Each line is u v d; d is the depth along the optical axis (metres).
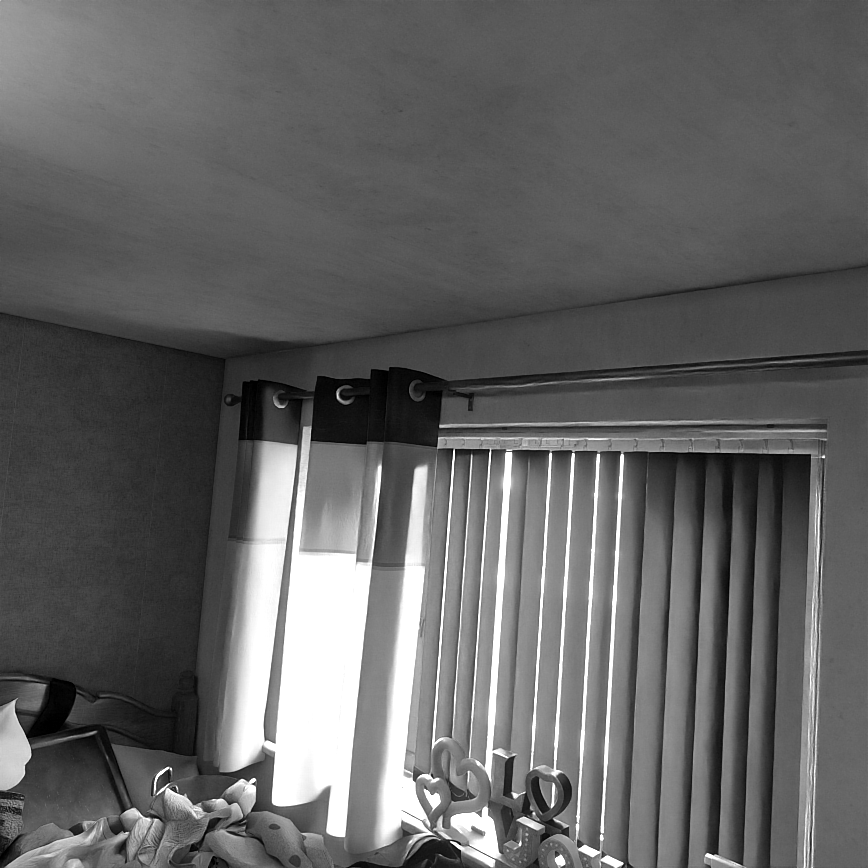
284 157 1.104
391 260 1.568
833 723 1.349
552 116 0.929
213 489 3.020
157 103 0.969
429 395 2.116
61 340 2.577
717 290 1.593
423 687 2.229
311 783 2.235
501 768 1.898
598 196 1.162
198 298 2.036
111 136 1.076
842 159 0.986
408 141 1.024
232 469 2.932
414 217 1.310
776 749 1.512
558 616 1.906
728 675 1.596
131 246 1.603
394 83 0.880
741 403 1.531
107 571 2.700
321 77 0.878
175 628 2.900
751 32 0.739
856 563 1.351
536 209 1.233
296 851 1.814
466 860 1.851
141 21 0.794
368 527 2.079
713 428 1.656
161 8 0.769
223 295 1.981
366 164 1.107
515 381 1.825
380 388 2.108
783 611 1.530
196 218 1.397
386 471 2.029
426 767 2.175
